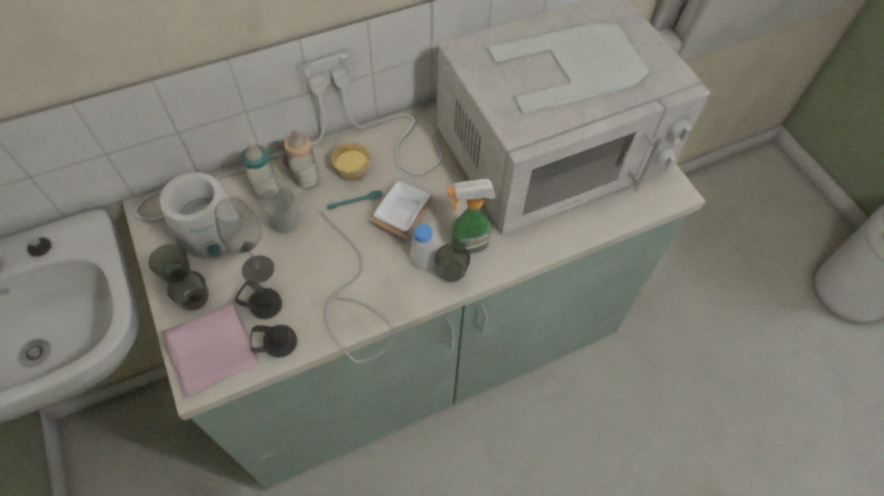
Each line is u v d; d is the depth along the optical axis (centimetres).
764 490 207.1
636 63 136.5
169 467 206.3
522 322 172.2
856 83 238.1
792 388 224.7
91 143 132.9
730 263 249.7
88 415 214.1
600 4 146.6
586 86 132.8
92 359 128.3
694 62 207.9
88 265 141.4
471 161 146.0
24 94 119.2
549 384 223.2
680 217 160.0
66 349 143.9
